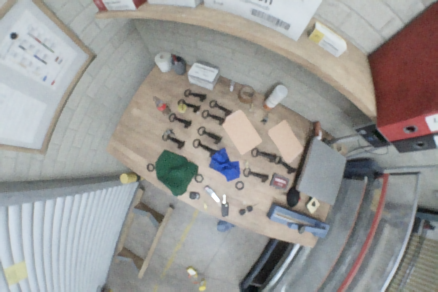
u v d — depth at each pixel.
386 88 0.159
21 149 0.229
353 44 0.229
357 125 0.386
